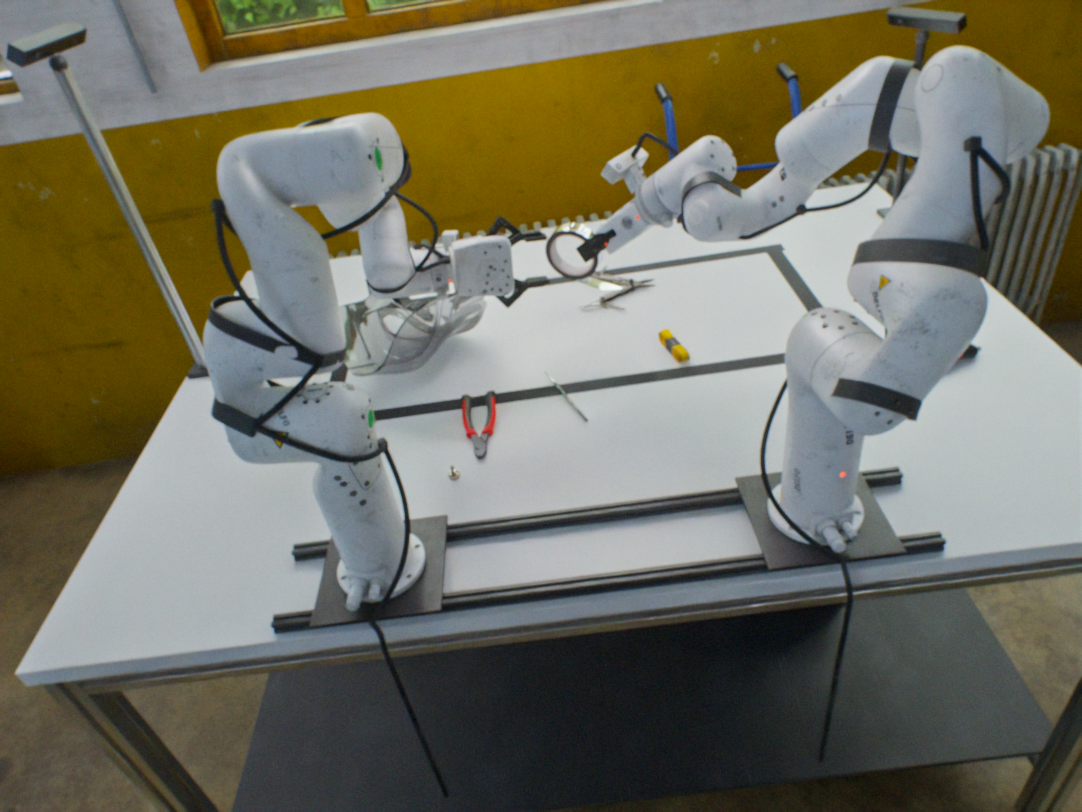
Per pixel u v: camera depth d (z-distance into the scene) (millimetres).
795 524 969
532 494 1195
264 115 2257
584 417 1316
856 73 878
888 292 784
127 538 1236
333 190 836
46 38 1224
